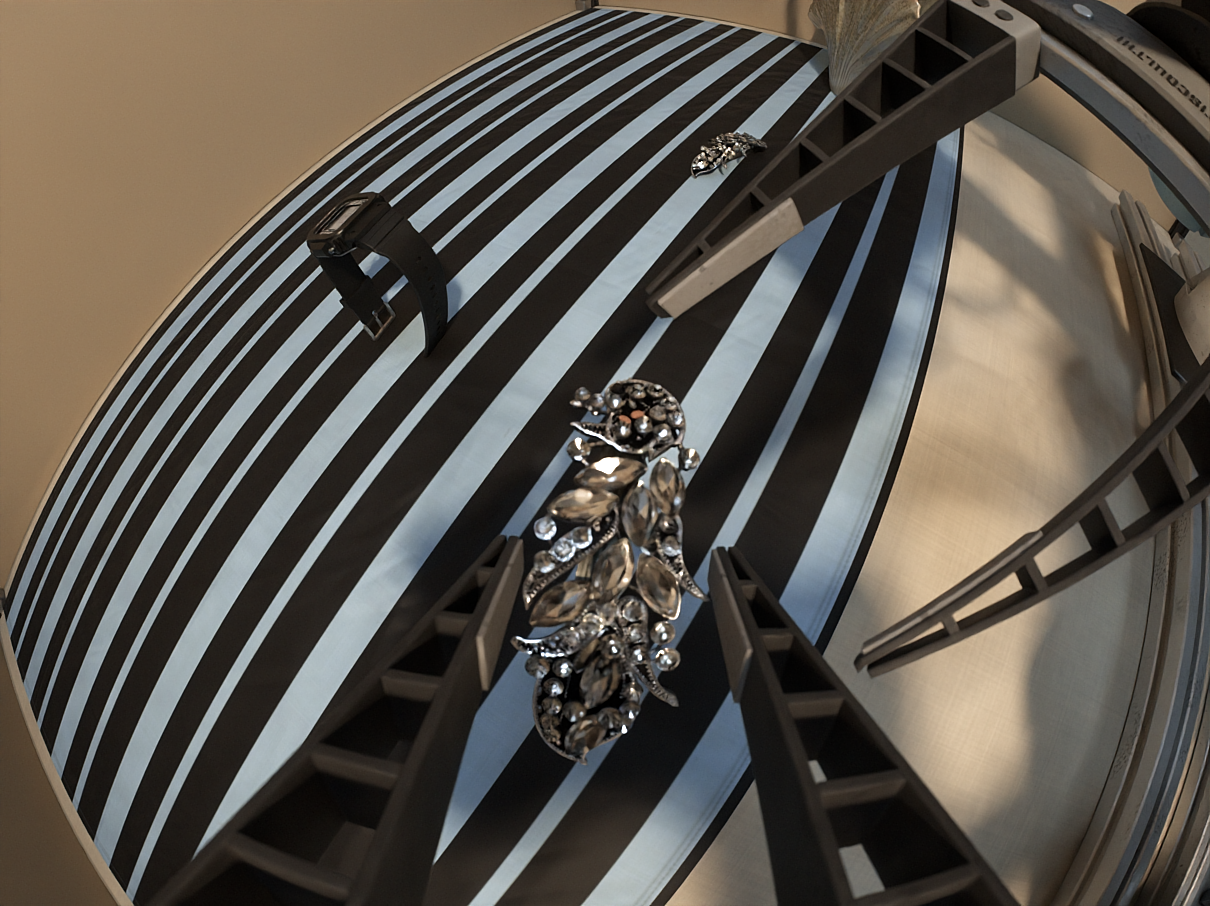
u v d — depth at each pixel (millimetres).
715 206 344
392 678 57
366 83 440
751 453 255
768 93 434
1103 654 179
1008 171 376
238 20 265
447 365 295
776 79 453
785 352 281
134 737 194
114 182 255
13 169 148
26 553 259
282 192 430
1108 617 188
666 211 343
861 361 275
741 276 310
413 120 460
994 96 75
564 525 246
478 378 288
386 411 284
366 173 416
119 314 322
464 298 319
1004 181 366
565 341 295
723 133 394
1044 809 148
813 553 229
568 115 425
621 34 541
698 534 238
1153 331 255
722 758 191
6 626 225
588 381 281
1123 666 172
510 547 96
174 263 358
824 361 277
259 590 239
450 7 456
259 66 320
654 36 531
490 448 267
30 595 240
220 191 366
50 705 195
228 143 344
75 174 213
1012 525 223
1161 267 252
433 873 171
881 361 274
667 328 294
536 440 267
